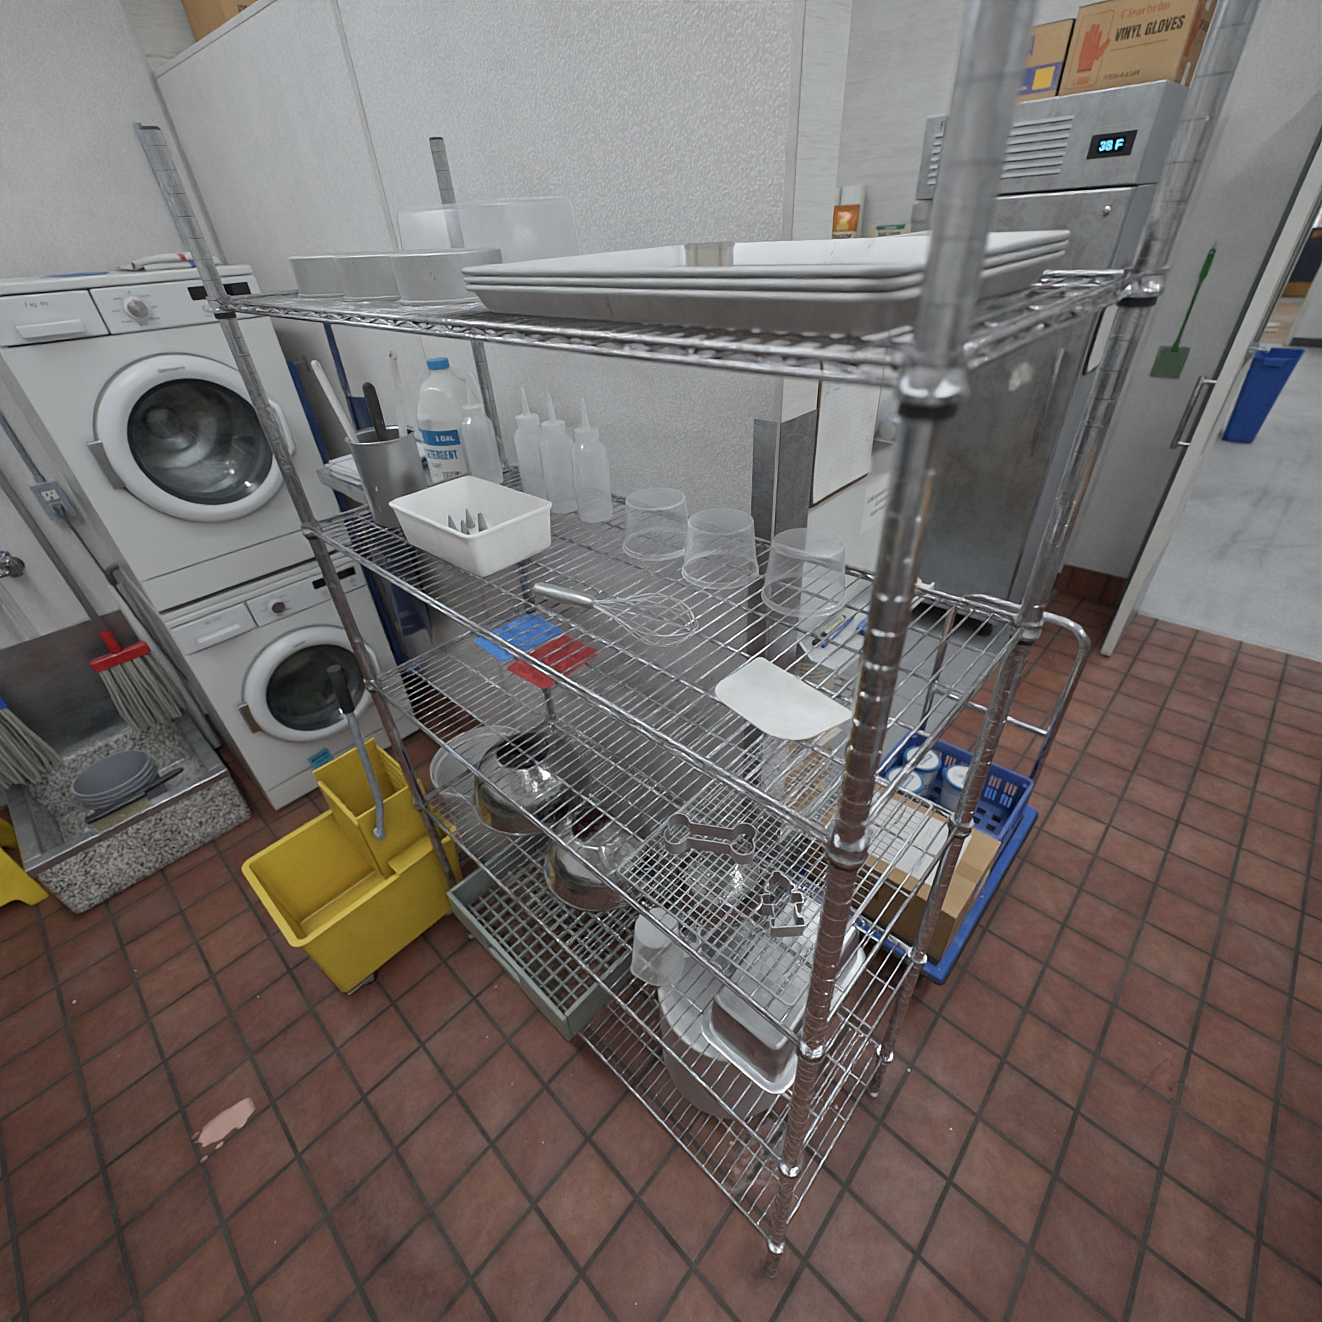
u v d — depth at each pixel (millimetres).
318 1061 1658
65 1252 1376
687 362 401
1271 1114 1455
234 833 2317
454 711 2679
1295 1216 1313
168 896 2108
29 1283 1340
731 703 666
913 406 312
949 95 2788
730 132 826
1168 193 515
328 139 1448
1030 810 1992
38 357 1518
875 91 2965
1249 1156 1395
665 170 913
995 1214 1337
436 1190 1422
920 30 2759
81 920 2053
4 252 1830
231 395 1795
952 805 1952
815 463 1114
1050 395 2293
